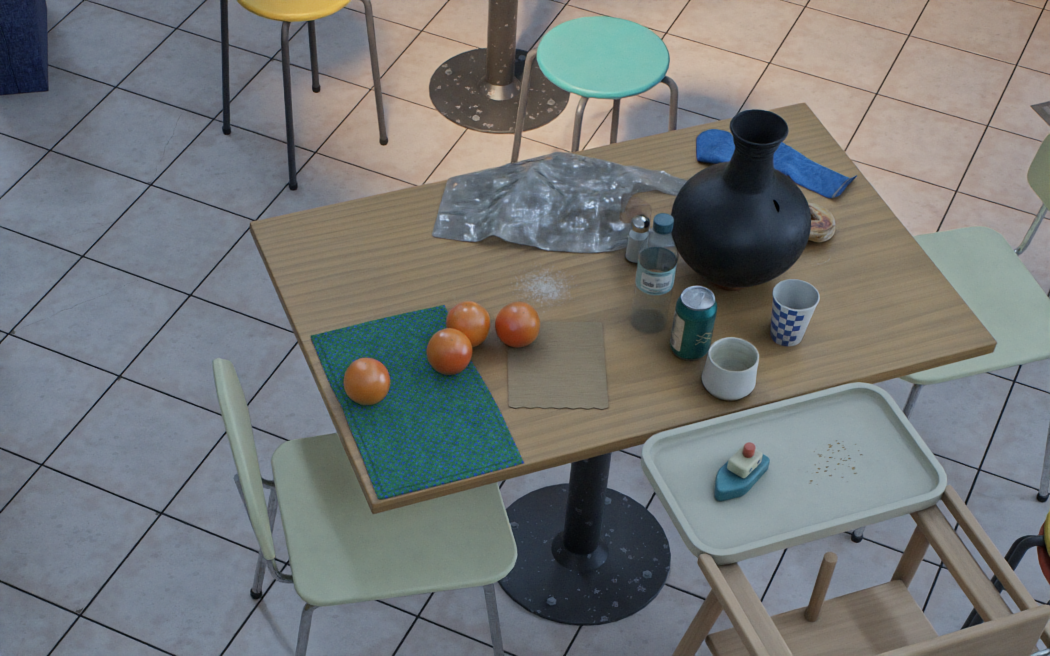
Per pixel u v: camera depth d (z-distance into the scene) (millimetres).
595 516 3219
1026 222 4024
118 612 3252
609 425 2564
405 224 2849
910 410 3133
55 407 3591
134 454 3510
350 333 2677
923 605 3294
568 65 3635
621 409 2585
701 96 4316
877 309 2736
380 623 3245
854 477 2484
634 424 2566
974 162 4165
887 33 4504
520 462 2510
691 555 3364
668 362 2651
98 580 3300
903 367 2656
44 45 4285
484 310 2626
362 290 2745
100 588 3289
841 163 2971
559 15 4533
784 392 2614
